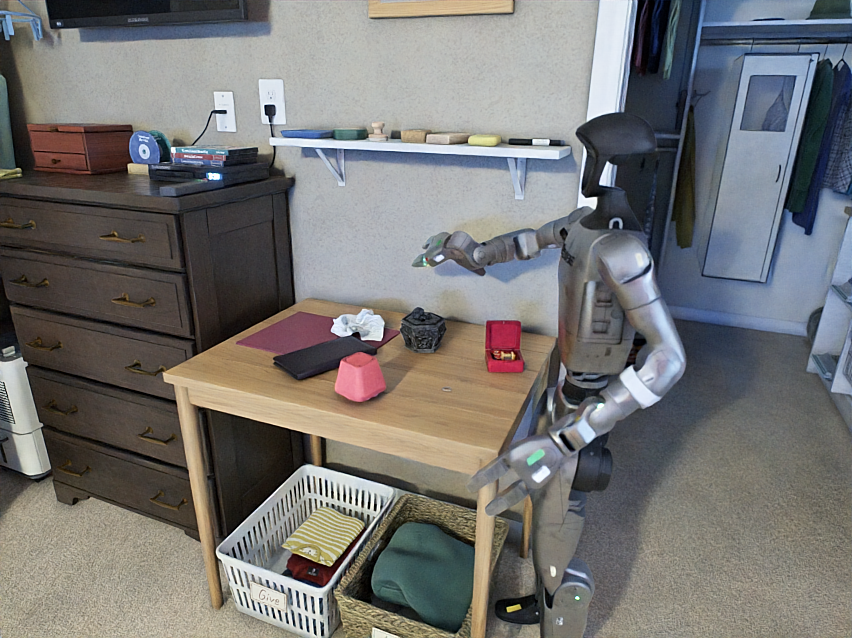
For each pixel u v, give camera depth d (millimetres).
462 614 1389
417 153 1546
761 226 2997
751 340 3507
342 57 1538
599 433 972
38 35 1791
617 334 1047
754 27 2979
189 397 1338
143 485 1745
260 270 1677
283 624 1504
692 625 1554
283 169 1722
